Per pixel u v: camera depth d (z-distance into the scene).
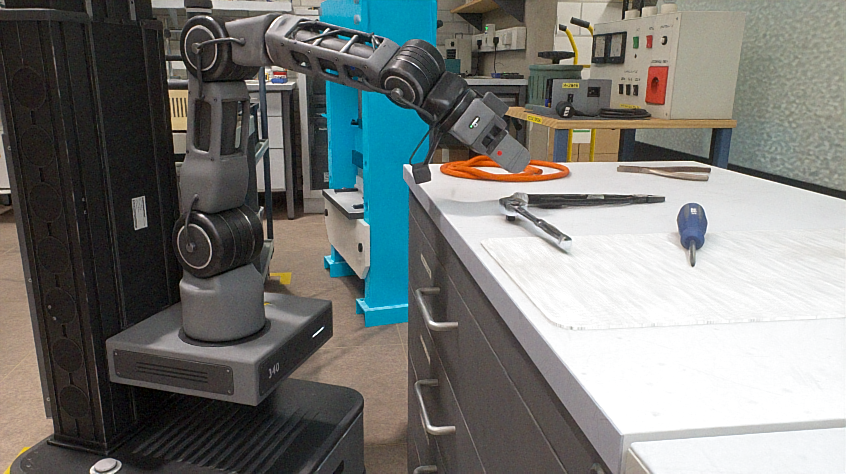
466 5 3.868
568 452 0.466
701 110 1.503
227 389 1.064
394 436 1.668
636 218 0.862
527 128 3.472
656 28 1.541
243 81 1.056
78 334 1.100
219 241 1.053
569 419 0.462
